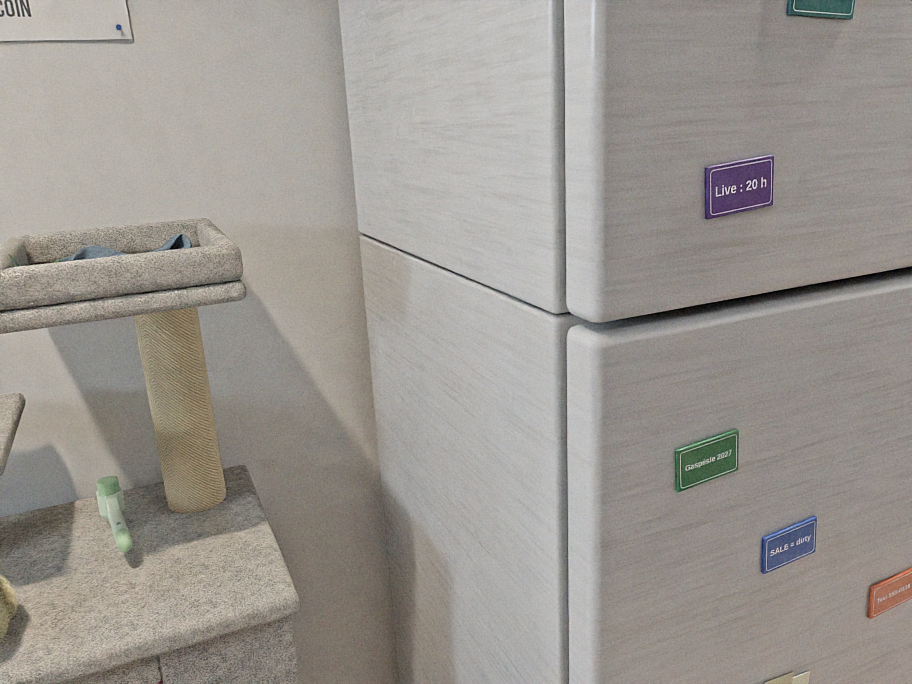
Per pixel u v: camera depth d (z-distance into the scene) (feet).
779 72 2.131
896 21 2.259
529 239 2.351
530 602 2.801
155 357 3.468
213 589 3.089
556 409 2.384
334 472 4.598
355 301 4.374
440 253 3.056
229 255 2.897
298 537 4.611
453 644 3.755
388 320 3.867
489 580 3.153
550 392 2.389
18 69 3.441
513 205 2.411
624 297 2.113
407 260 3.443
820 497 2.683
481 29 2.415
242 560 3.282
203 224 3.572
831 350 2.511
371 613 4.967
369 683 5.104
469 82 2.557
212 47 3.738
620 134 1.974
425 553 3.941
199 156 3.841
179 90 3.728
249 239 4.045
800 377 2.484
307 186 4.097
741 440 2.447
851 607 2.929
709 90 2.051
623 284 2.100
